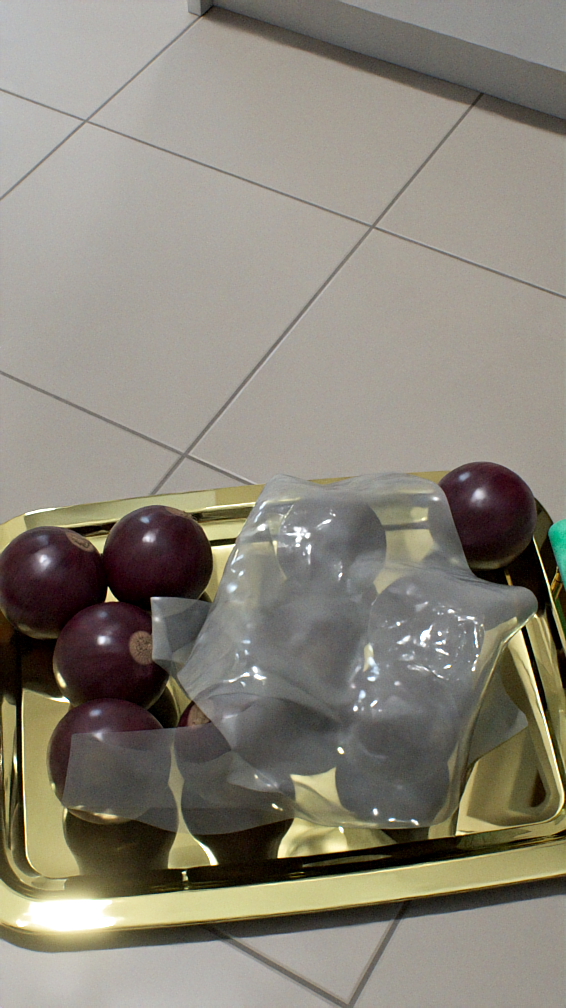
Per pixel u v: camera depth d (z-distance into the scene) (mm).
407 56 1485
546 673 1011
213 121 1439
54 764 904
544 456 1152
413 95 1466
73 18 1559
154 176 1383
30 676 1019
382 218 1342
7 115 1447
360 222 1339
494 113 1446
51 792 961
